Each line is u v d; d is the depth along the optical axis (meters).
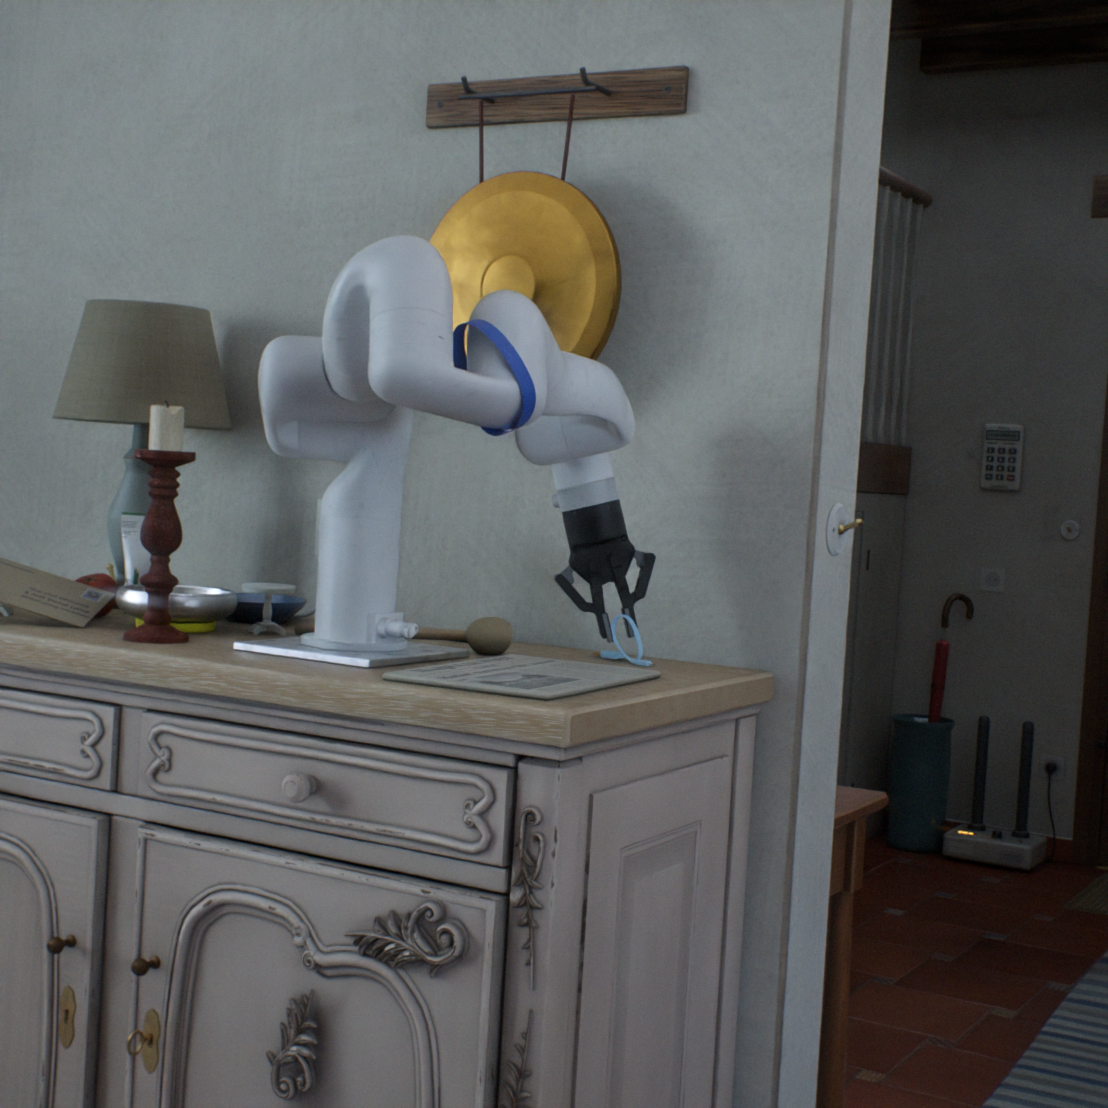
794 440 2.084
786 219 2.085
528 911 1.682
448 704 1.695
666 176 2.165
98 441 2.661
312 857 1.826
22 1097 2.034
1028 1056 3.724
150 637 1.984
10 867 2.040
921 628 6.017
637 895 1.843
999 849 5.596
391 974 1.751
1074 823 5.758
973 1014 4.014
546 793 1.675
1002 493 5.869
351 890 1.781
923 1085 3.512
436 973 1.726
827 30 2.056
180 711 1.911
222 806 1.871
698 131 2.142
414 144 2.357
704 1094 2.045
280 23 2.470
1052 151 5.770
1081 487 5.737
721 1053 2.080
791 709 2.091
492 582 2.304
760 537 2.108
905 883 5.313
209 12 2.536
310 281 2.451
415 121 2.356
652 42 2.173
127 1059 1.935
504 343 1.721
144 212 2.607
